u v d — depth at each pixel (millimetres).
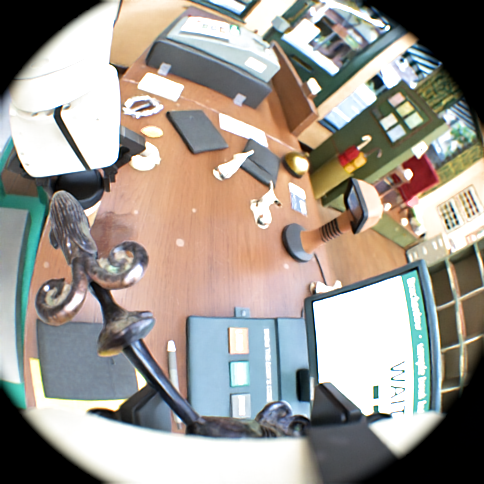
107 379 243
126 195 383
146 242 372
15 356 554
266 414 91
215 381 314
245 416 296
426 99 1724
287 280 502
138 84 508
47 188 209
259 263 479
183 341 339
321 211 2491
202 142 513
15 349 566
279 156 688
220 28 602
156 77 538
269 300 456
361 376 263
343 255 2402
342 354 297
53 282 90
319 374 310
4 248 676
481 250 1037
